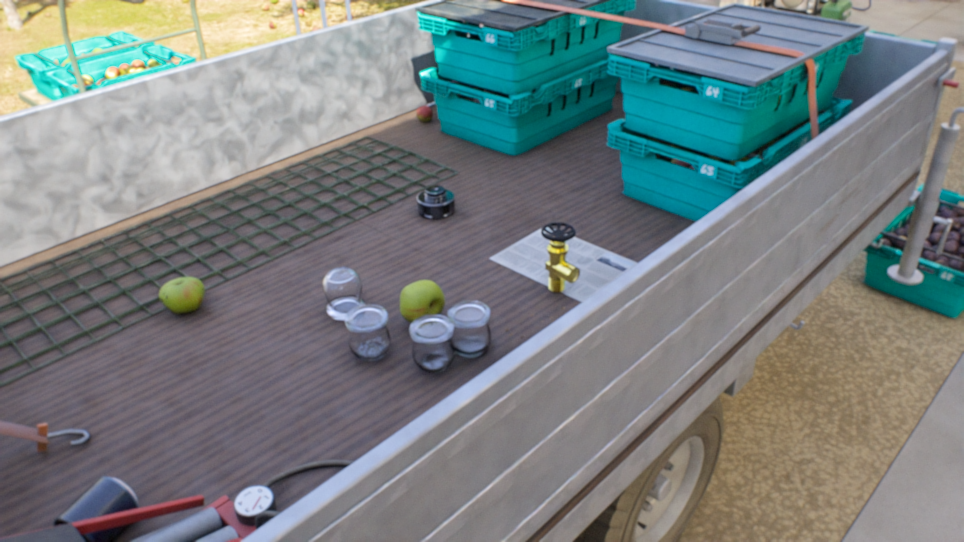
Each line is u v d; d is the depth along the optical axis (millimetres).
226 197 2124
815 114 1811
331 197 2103
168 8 6741
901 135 1865
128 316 1647
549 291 1680
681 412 1397
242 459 1281
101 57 3864
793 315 1710
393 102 2565
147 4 6889
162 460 1283
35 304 1698
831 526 1849
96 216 1962
